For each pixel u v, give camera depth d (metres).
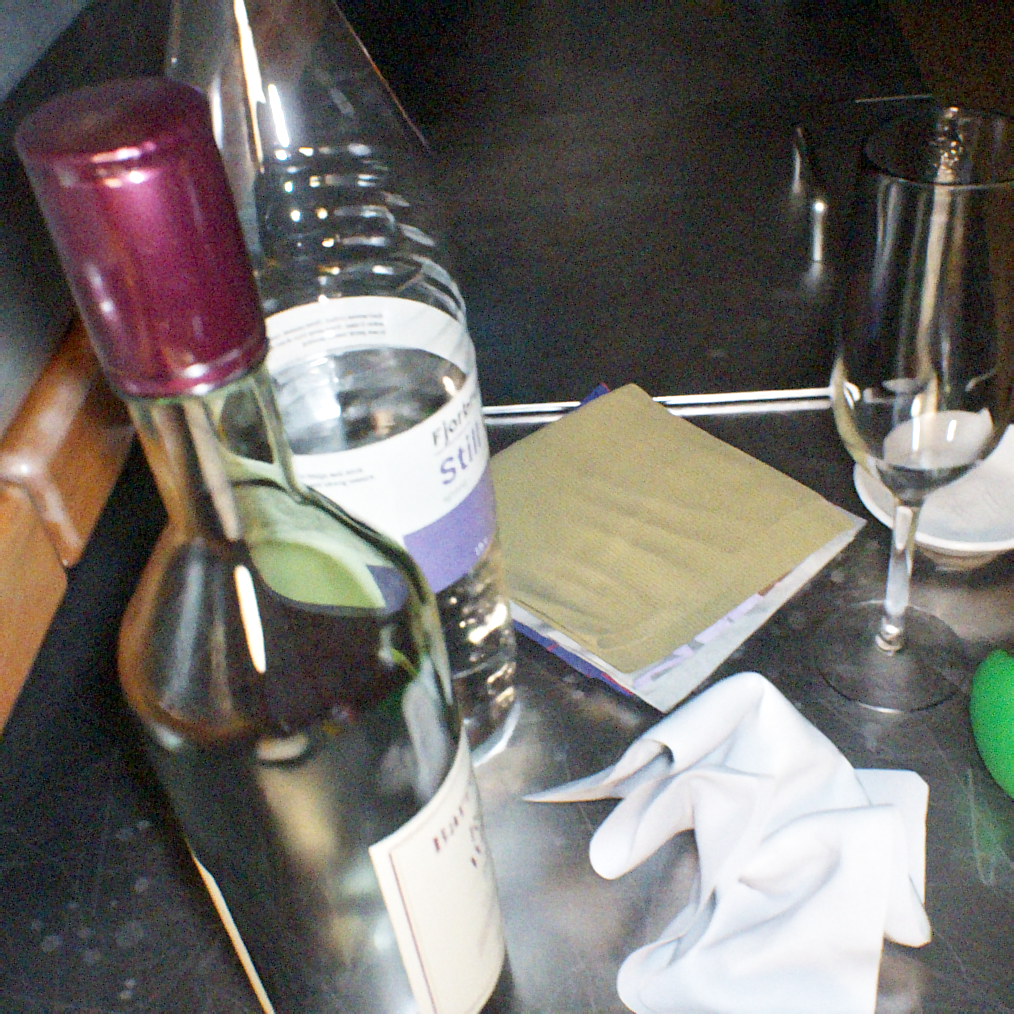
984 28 3.257
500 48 1.040
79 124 0.213
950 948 0.404
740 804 0.373
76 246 0.216
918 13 3.379
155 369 0.230
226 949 0.429
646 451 0.593
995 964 0.398
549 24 1.071
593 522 0.558
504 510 0.567
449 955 0.340
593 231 0.775
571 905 0.429
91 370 0.391
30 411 0.368
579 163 0.849
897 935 0.387
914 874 0.420
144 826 0.472
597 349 0.675
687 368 0.654
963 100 2.943
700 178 0.815
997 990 0.392
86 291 0.222
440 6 1.132
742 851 0.375
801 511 0.554
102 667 0.538
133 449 0.658
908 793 0.436
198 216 0.217
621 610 0.514
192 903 0.444
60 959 0.432
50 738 0.510
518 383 0.658
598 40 1.032
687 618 0.513
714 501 0.561
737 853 0.376
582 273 0.738
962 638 0.503
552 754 0.479
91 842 0.469
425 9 1.130
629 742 0.479
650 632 0.506
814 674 0.496
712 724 0.383
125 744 0.504
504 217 0.800
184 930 0.436
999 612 0.511
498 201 0.818
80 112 0.217
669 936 0.393
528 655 0.519
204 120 0.214
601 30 1.048
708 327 0.681
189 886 0.450
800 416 0.623
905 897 0.382
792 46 0.982
